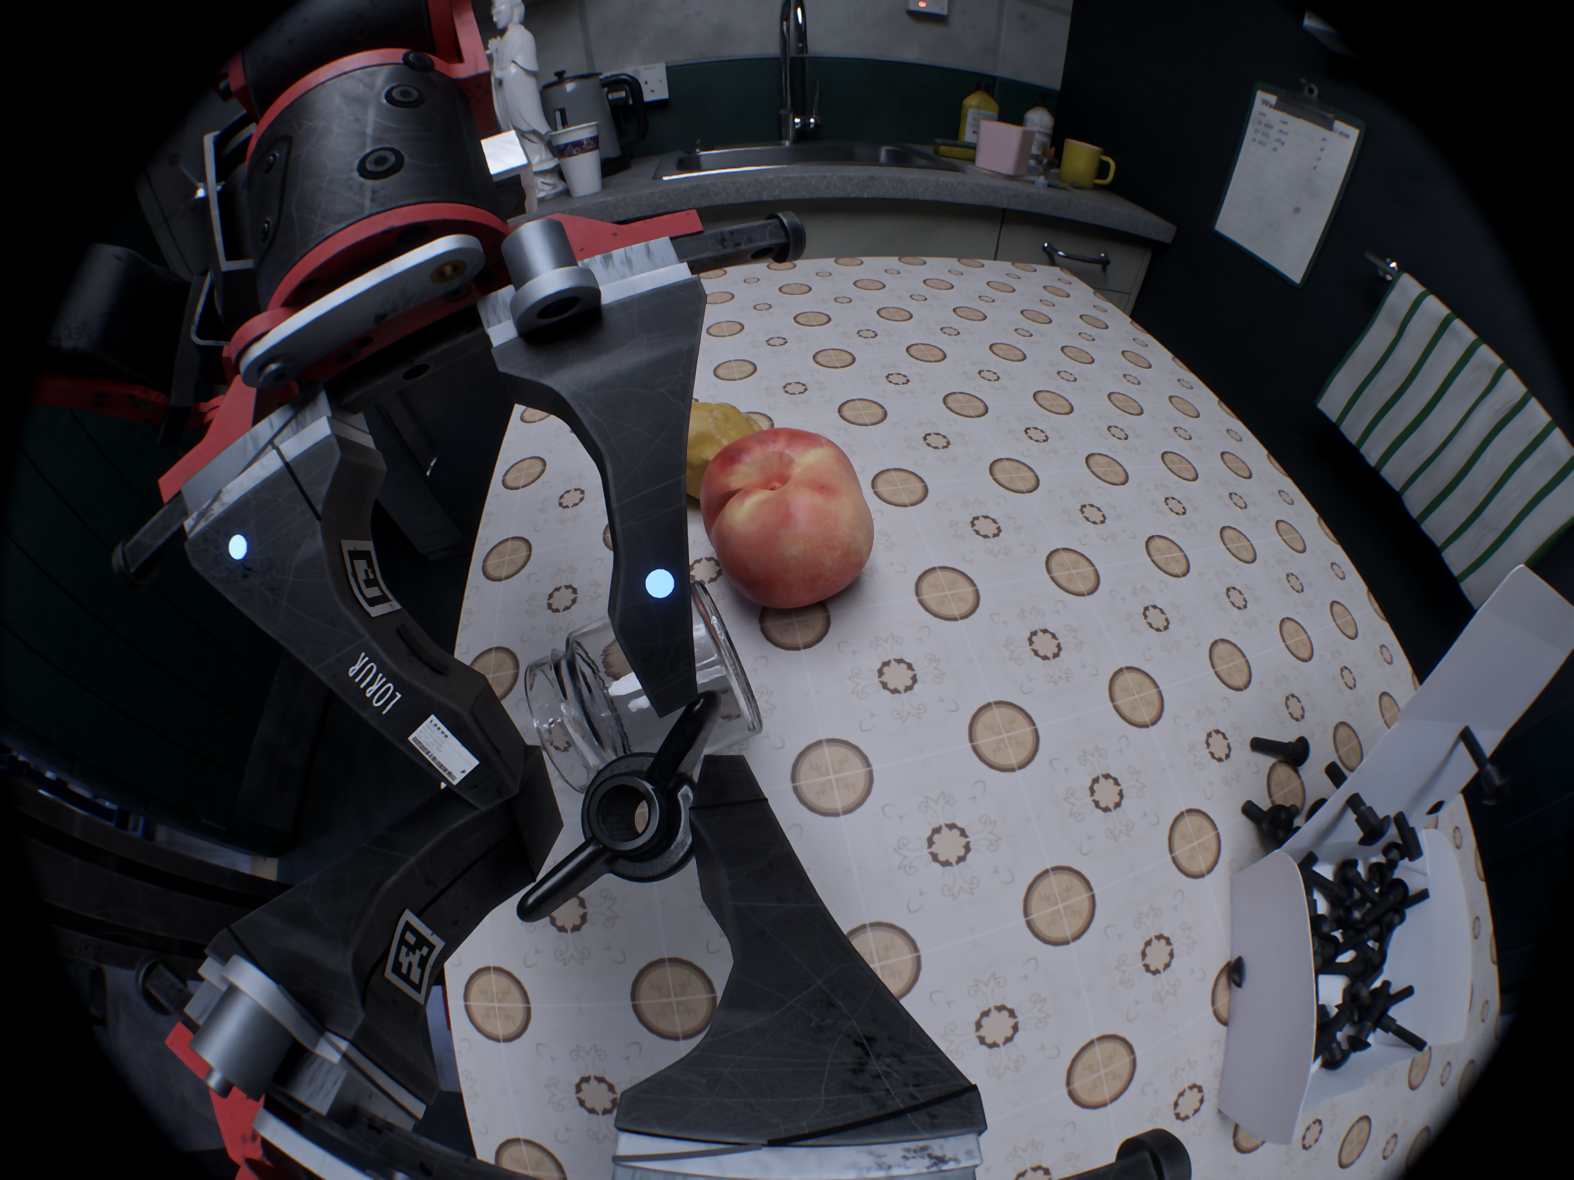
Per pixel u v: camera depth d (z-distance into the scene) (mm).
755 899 73
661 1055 168
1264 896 159
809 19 564
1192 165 500
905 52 639
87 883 52
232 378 115
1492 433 186
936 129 811
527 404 96
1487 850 464
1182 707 243
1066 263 738
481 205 62
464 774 85
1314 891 165
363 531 85
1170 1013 162
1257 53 226
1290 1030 108
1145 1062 151
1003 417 370
